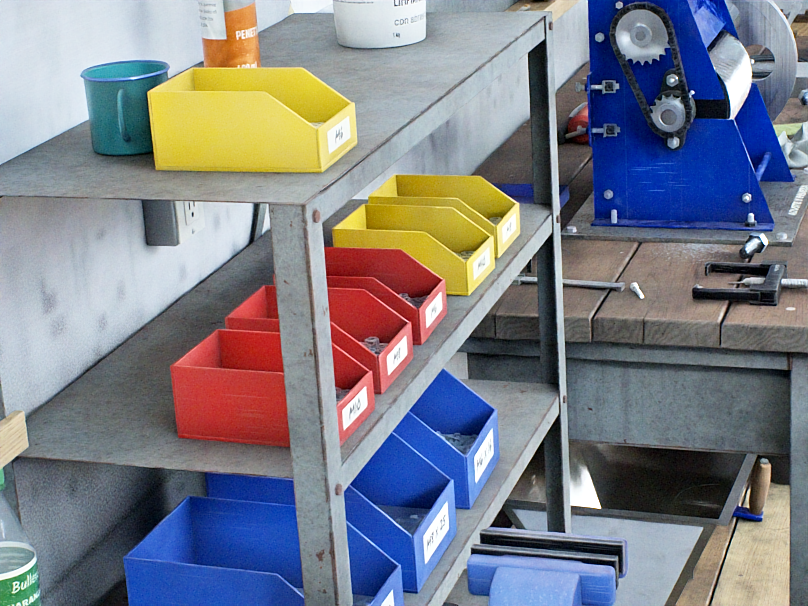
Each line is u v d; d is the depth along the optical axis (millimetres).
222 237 2306
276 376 1702
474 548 1535
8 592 1600
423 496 2108
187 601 1819
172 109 1676
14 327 1828
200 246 2244
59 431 1796
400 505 2121
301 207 1561
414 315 1953
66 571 1953
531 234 2323
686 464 3213
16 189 1668
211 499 1948
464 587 2621
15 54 1807
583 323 2550
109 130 1754
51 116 1880
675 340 2524
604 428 2708
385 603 1858
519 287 2690
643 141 2892
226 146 1673
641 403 2676
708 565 3276
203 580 1803
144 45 2075
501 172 3313
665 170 2896
